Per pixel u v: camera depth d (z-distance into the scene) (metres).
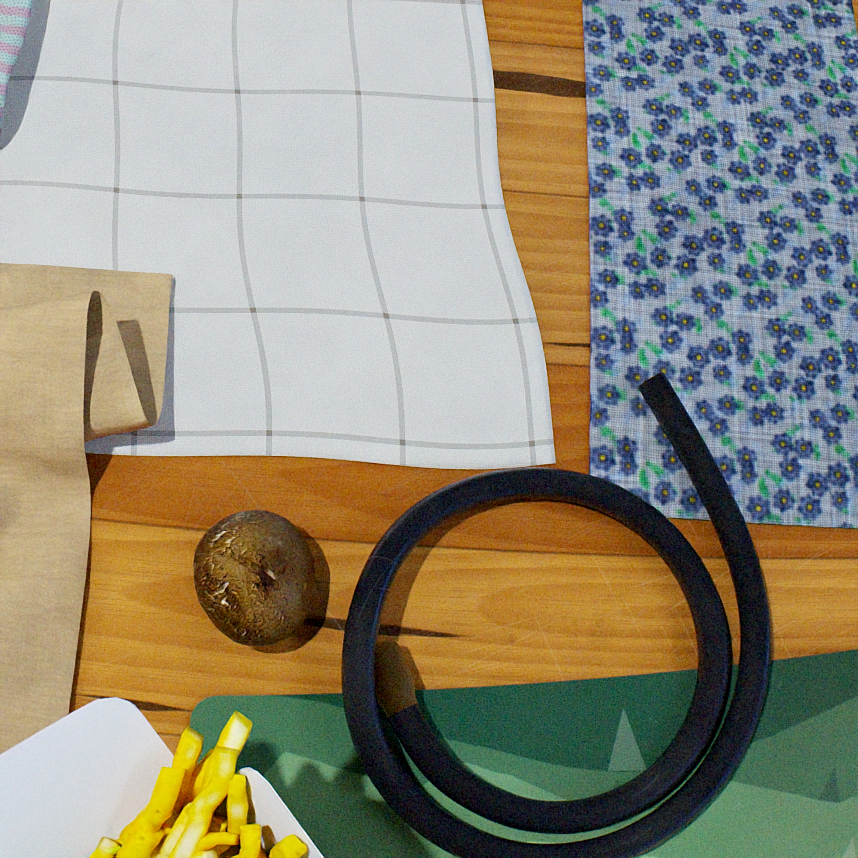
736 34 0.719
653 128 0.686
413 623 0.555
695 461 0.576
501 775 0.515
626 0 0.730
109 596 0.562
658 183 0.668
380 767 0.501
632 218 0.658
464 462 0.593
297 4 0.729
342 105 0.695
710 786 0.495
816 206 0.660
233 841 0.390
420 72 0.706
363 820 0.506
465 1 0.730
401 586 0.564
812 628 0.546
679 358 0.617
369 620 0.525
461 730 0.526
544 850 0.485
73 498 0.583
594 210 0.660
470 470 0.592
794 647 0.542
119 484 0.589
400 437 0.600
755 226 0.655
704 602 0.540
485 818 0.498
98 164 0.676
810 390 0.606
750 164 0.674
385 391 0.612
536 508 0.582
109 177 0.672
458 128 0.687
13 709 0.526
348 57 0.711
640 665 0.541
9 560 0.561
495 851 0.485
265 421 0.604
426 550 0.572
